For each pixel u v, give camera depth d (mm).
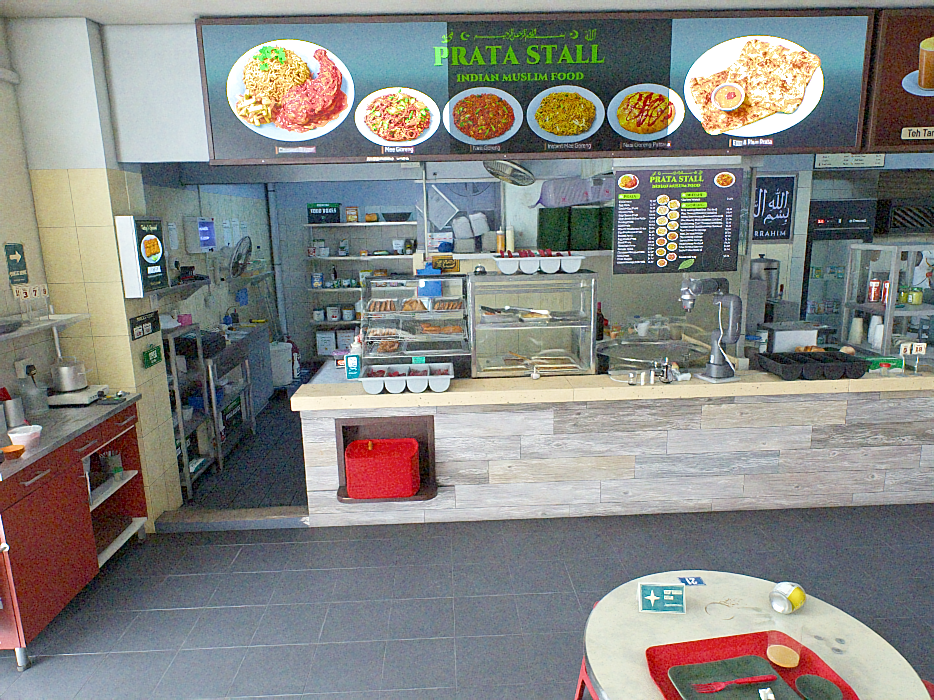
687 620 1620
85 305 3417
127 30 3262
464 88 3240
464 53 3205
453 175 5238
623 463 3724
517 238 5386
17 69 3162
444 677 2475
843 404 3698
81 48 3153
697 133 3329
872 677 1406
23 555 2531
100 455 3425
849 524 3612
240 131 3243
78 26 3132
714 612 1650
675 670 1408
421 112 3256
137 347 3553
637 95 3278
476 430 3647
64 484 2815
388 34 3173
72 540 2862
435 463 3680
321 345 7695
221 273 5937
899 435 3752
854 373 3512
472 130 3284
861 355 4016
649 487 3762
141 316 3594
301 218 7833
